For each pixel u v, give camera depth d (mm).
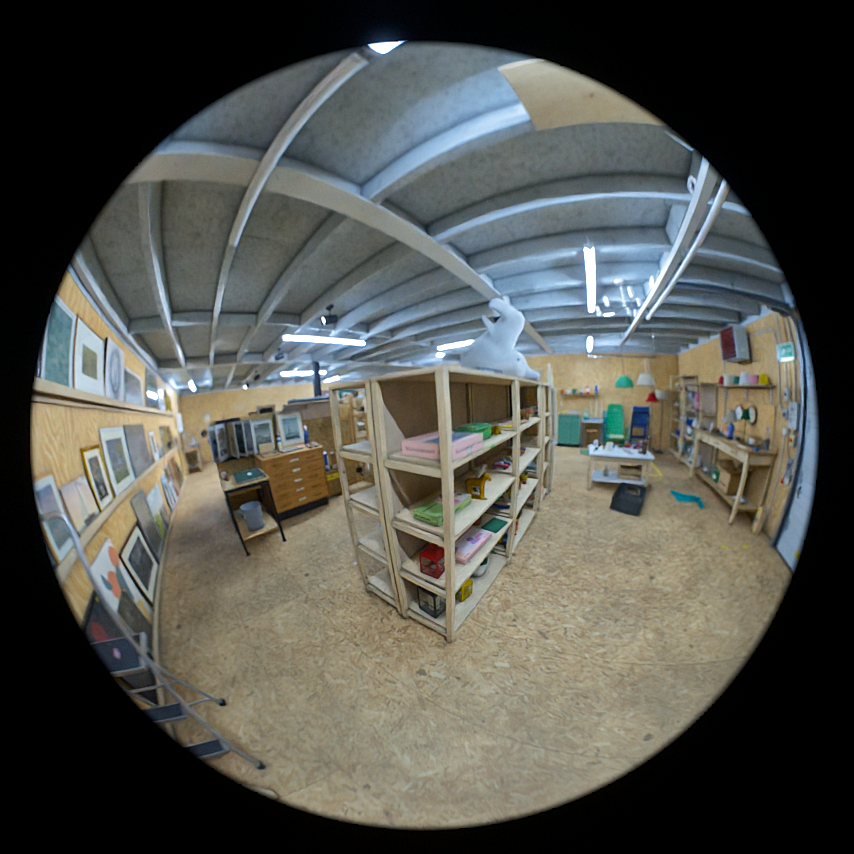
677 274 556
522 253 1380
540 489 2490
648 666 405
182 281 949
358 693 664
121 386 917
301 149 399
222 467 2353
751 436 893
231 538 1994
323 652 907
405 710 582
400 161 594
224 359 3292
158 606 663
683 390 2691
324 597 1395
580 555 1585
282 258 1301
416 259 1711
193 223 508
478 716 519
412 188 843
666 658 370
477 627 1118
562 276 1667
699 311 1281
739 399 1142
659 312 1734
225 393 6301
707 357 1917
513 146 463
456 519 1060
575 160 430
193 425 5398
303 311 2492
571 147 353
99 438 557
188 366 2710
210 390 5685
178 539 1672
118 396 863
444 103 249
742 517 819
